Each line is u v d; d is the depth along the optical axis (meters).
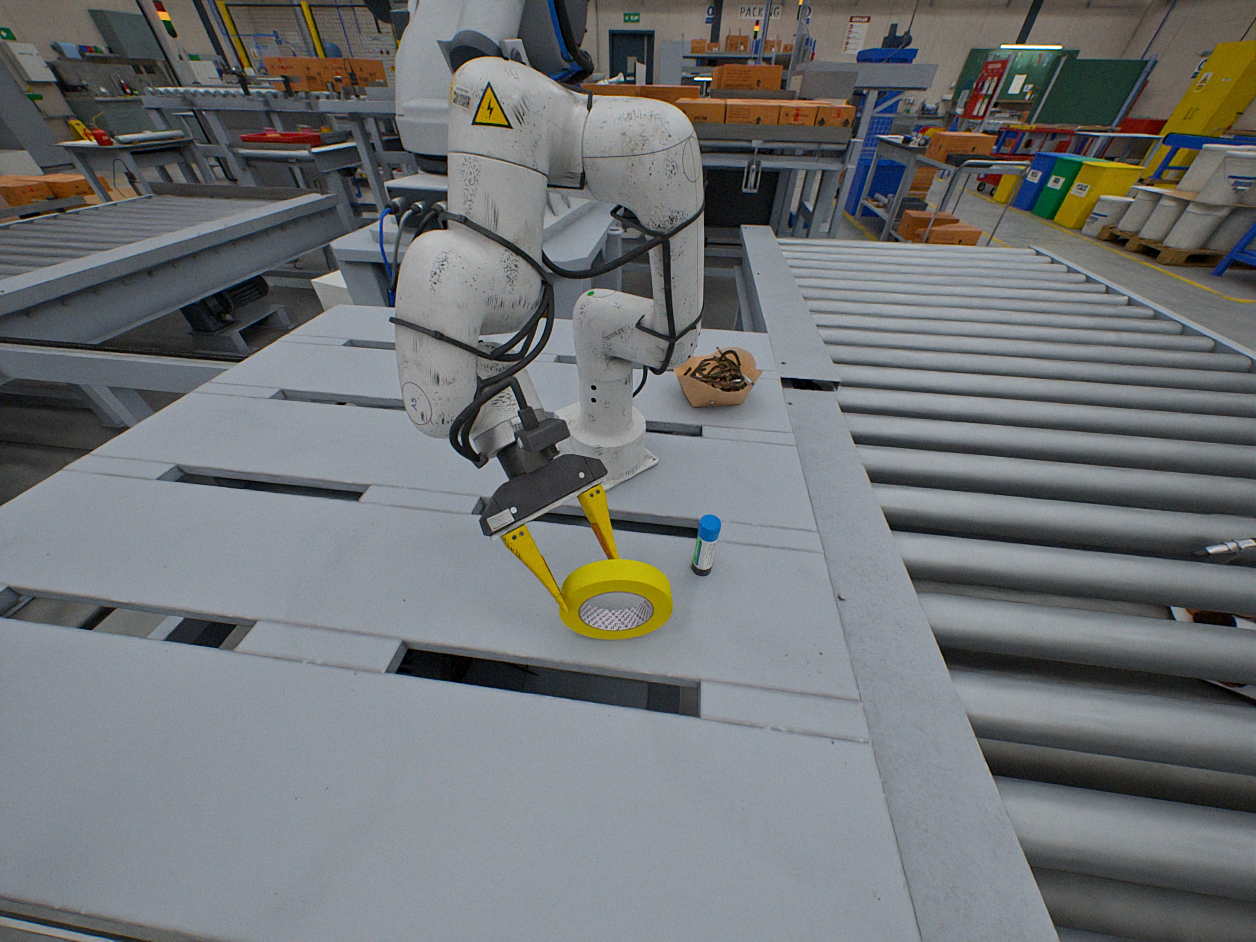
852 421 1.151
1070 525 0.906
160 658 0.476
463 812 0.381
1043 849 0.516
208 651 0.483
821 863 0.359
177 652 0.481
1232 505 0.980
